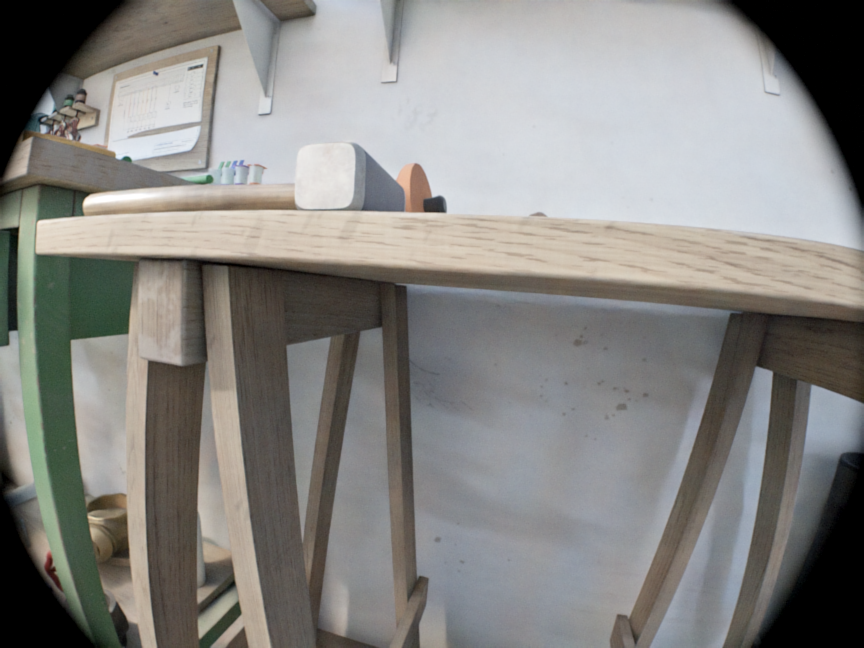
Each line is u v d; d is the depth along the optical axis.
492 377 0.653
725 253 0.152
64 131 0.790
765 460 0.510
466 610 0.706
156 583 0.310
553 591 0.661
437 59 0.624
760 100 0.508
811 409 0.532
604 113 0.571
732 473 0.571
